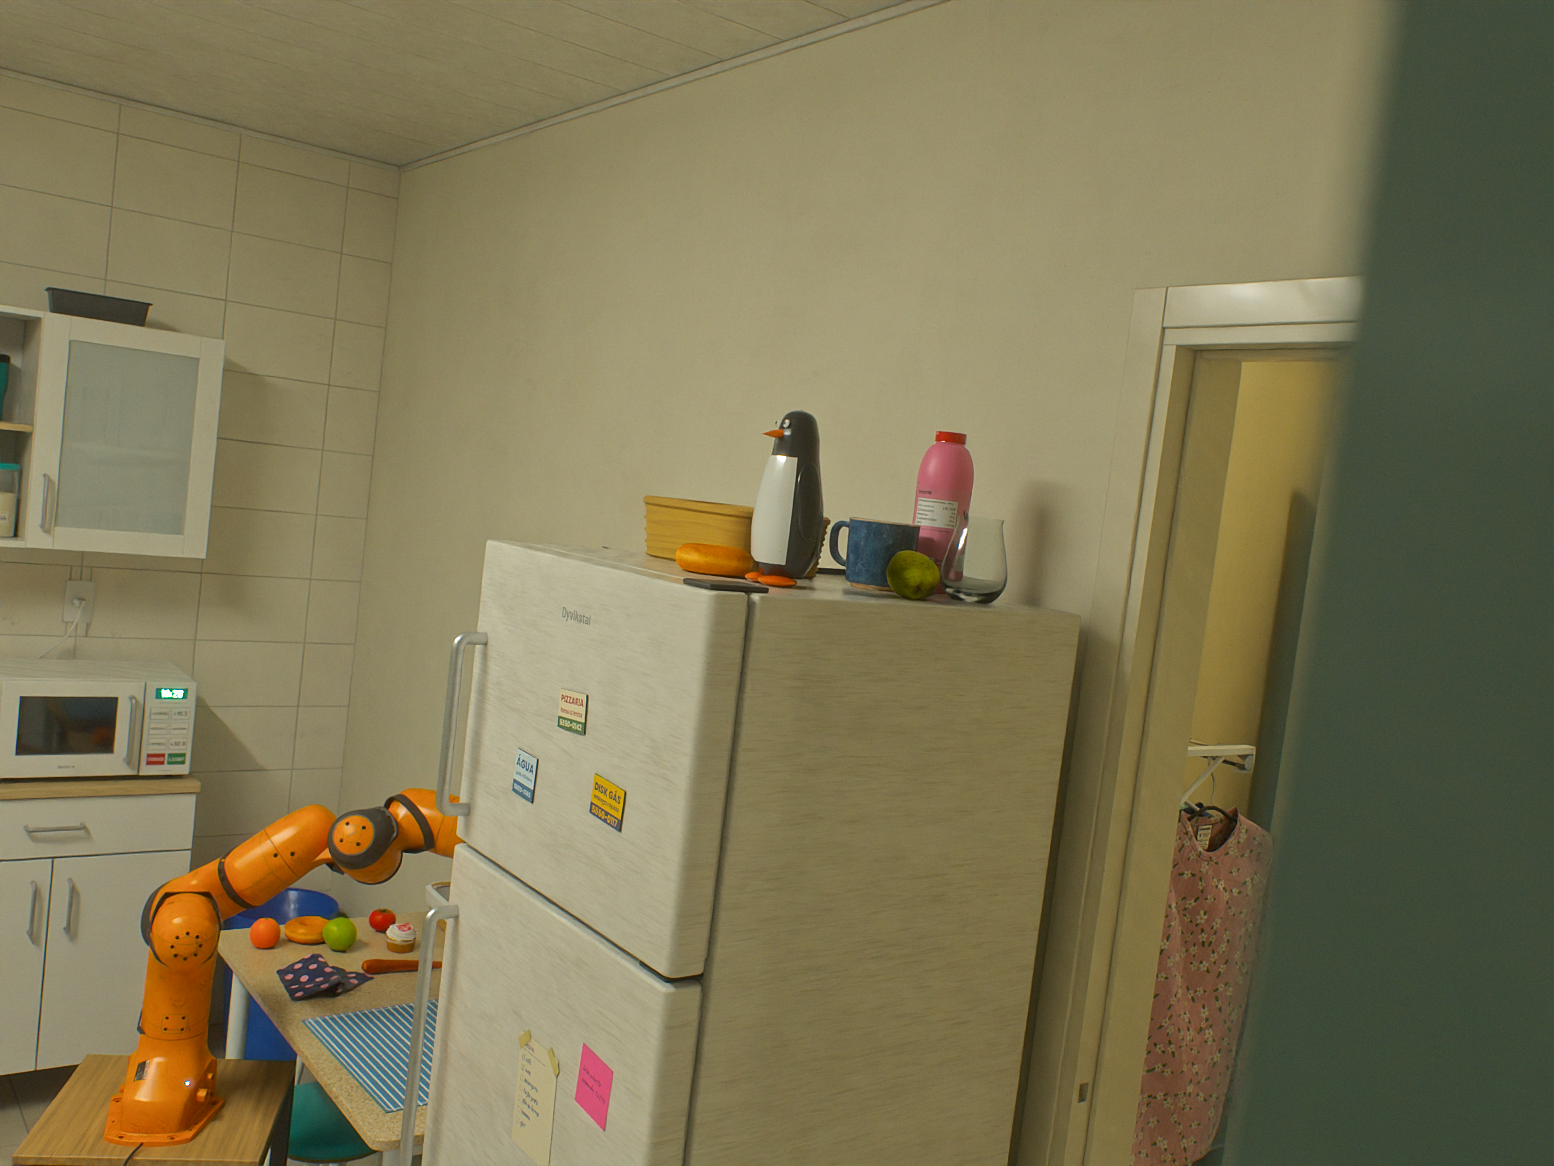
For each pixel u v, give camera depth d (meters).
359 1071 2.334
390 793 3.993
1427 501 0.060
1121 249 1.930
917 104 2.296
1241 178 1.778
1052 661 1.835
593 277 3.172
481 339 3.654
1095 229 1.970
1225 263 1.790
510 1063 1.811
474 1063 1.898
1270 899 0.065
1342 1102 0.062
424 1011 1.951
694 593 1.518
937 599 1.812
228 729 4.095
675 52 2.743
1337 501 0.063
